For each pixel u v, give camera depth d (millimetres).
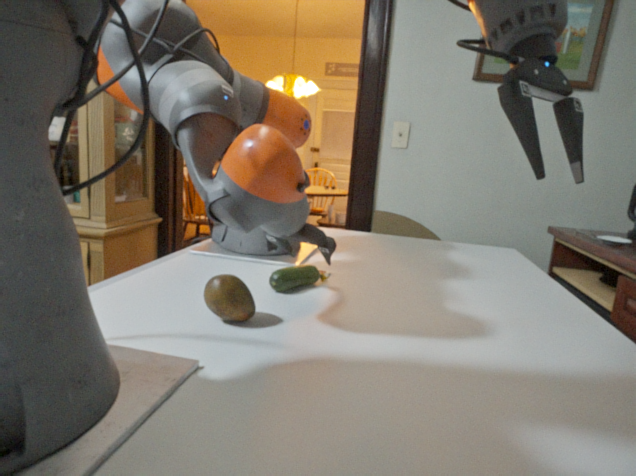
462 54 1702
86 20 412
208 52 842
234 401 479
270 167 594
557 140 1690
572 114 546
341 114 5995
